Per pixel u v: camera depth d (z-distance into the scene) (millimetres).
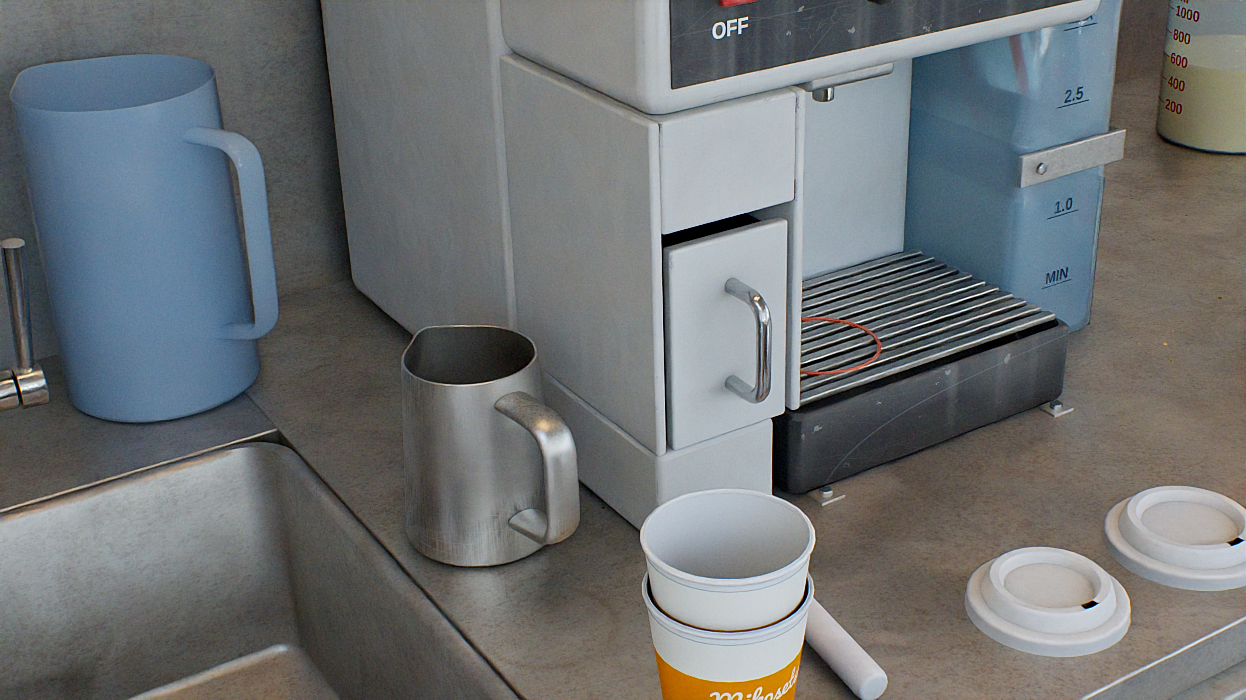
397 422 990
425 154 985
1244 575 806
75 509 923
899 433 921
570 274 858
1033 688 741
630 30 742
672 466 835
